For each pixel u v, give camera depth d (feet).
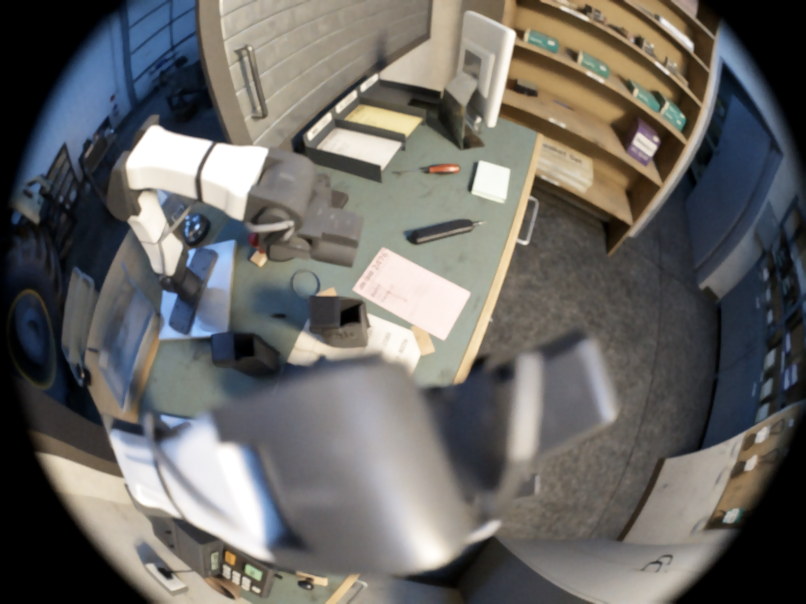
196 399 1.668
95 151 3.509
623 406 4.598
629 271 5.782
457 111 2.346
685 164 3.632
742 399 2.345
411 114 2.647
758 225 2.245
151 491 0.256
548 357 0.438
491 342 5.126
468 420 0.386
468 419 0.386
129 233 2.226
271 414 0.258
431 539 0.216
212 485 0.245
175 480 0.227
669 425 4.286
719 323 5.265
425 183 2.413
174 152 0.751
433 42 4.200
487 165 2.461
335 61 2.308
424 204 2.326
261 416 0.259
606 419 0.323
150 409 1.564
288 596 0.976
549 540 3.530
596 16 1.976
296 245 1.176
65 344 1.800
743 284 3.798
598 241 6.048
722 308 4.991
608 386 0.345
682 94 2.328
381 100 2.608
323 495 0.223
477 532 0.332
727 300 4.746
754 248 2.880
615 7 1.657
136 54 5.333
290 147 2.450
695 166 7.289
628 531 2.993
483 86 2.037
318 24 1.740
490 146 2.638
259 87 1.534
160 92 10.886
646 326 5.261
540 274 5.661
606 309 5.405
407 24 2.944
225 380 1.748
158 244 1.208
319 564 0.193
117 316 1.783
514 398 0.377
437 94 2.755
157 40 6.694
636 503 3.558
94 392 1.433
